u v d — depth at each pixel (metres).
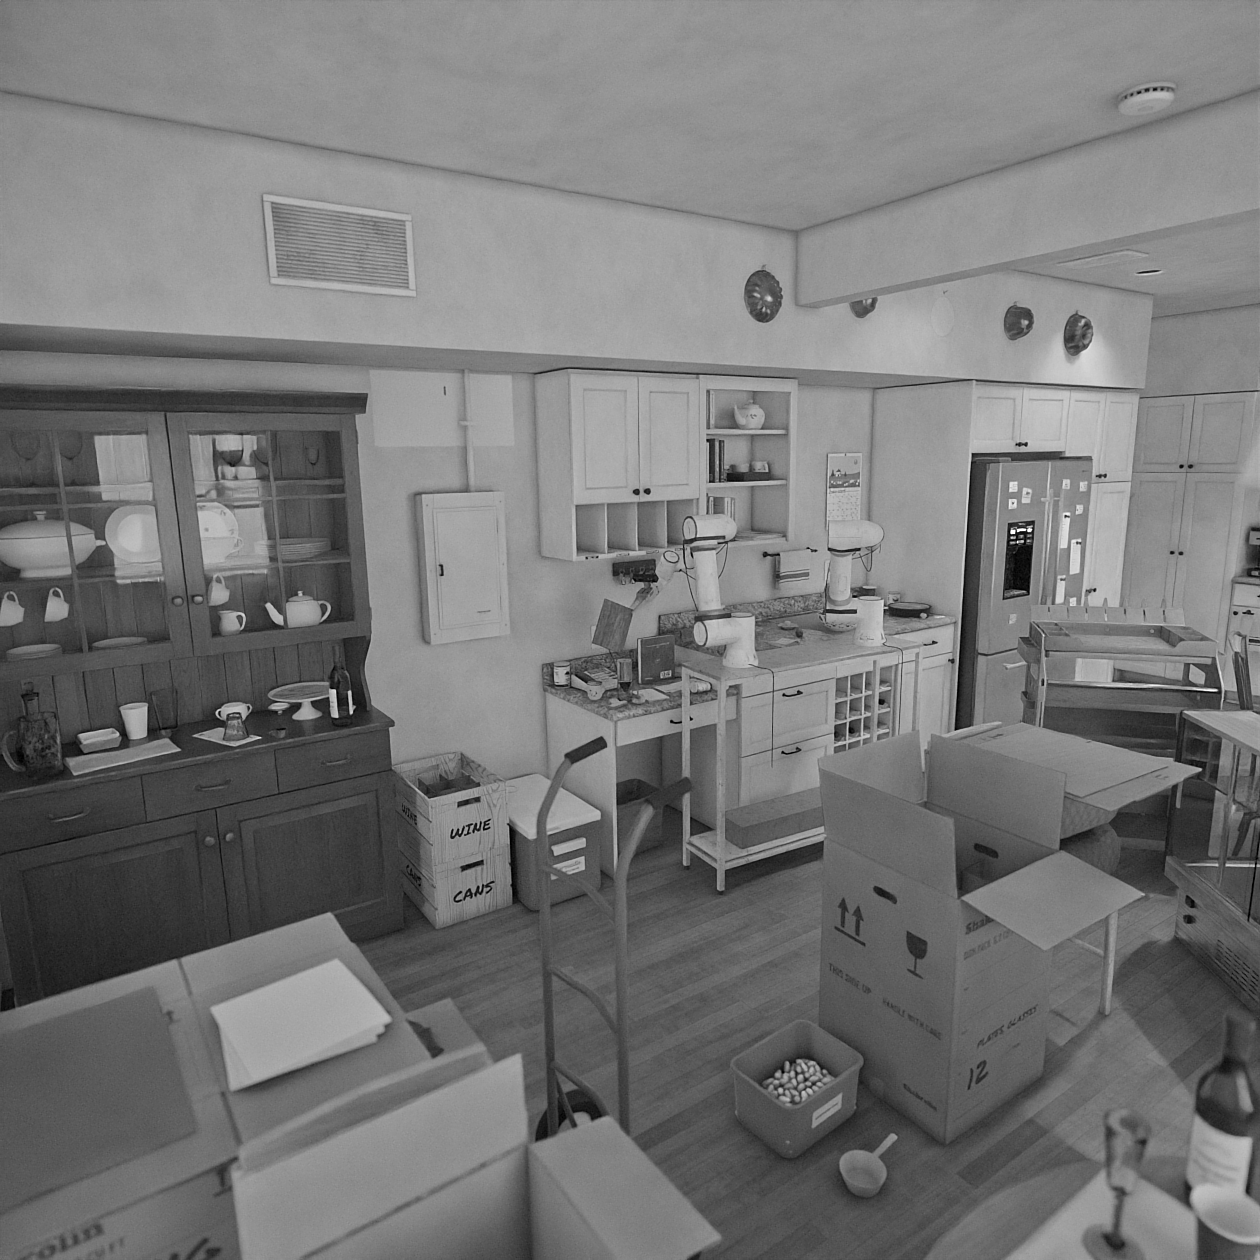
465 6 1.798
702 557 3.505
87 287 2.329
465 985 3.027
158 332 2.446
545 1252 1.338
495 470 3.783
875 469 5.089
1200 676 6.310
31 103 2.205
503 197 2.936
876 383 4.701
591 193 3.091
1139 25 1.927
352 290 2.699
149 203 2.378
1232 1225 1.089
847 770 2.576
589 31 1.913
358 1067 1.415
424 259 2.820
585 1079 2.561
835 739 4.463
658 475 3.888
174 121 2.378
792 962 3.132
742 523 4.613
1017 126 2.518
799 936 3.299
